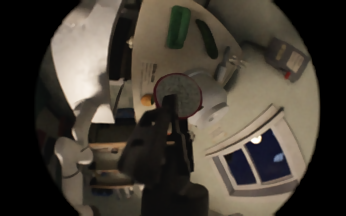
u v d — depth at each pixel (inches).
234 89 19.24
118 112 52.87
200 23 5.90
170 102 3.49
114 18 3.78
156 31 6.32
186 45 9.09
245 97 16.20
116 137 52.06
